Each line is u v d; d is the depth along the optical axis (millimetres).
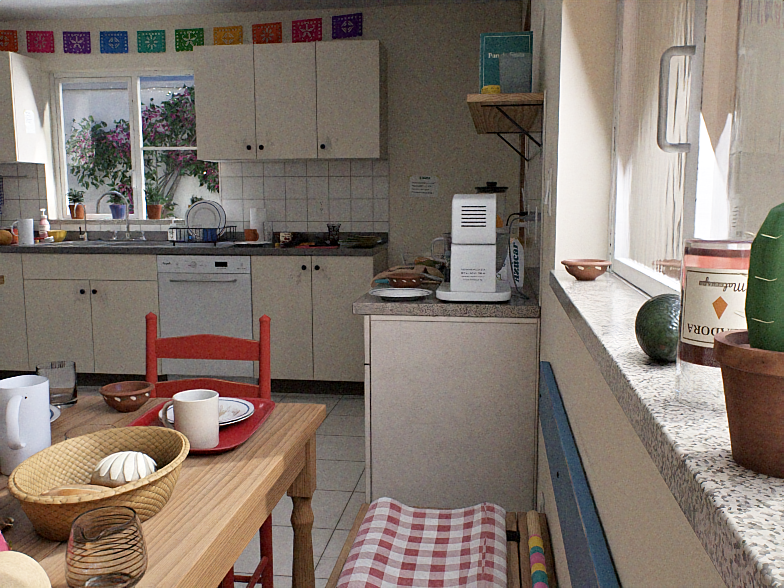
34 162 5049
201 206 4770
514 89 2341
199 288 4511
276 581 2341
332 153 4561
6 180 5250
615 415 780
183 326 4559
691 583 475
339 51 4474
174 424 1339
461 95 4724
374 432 2218
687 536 486
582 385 1079
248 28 4866
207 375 4578
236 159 4672
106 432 1221
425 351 2163
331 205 4934
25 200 5249
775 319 414
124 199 5014
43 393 1241
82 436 1195
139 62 5003
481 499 2197
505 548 1551
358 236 4430
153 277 4551
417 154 4812
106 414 1576
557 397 1401
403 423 2201
